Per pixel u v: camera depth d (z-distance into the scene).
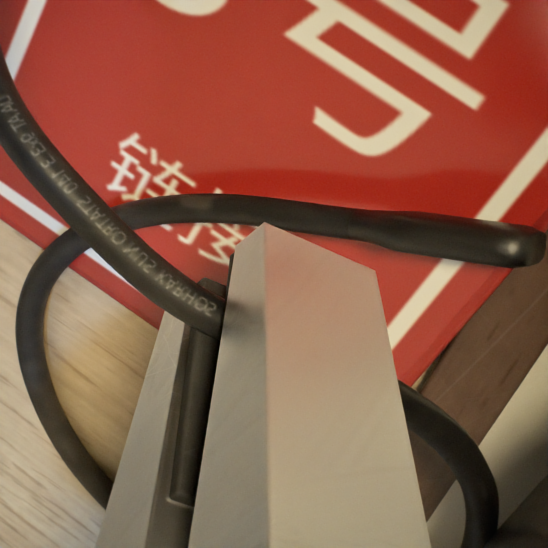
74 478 0.280
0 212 0.243
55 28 0.215
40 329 0.254
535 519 0.197
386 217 0.194
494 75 0.184
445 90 0.188
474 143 0.190
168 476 0.151
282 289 0.152
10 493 0.293
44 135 0.157
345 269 0.162
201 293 0.159
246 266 0.157
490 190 0.193
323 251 0.162
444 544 0.238
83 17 0.211
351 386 0.146
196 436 0.153
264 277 0.151
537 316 0.204
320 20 0.192
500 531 0.211
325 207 0.201
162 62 0.209
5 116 0.156
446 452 0.185
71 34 0.214
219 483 0.137
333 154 0.203
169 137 0.216
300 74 0.198
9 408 0.277
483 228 0.187
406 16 0.185
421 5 0.183
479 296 0.204
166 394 0.159
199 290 0.159
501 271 0.200
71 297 0.251
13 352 0.267
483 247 0.186
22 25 0.218
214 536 0.132
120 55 0.212
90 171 0.227
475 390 0.217
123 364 0.255
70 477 0.281
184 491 0.148
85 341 0.256
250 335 0.147
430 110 0.191
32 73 0.222
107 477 0.273
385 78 0.192
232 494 0.133
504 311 0.206
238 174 0.213
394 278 0.209
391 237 0.192
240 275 0.157
